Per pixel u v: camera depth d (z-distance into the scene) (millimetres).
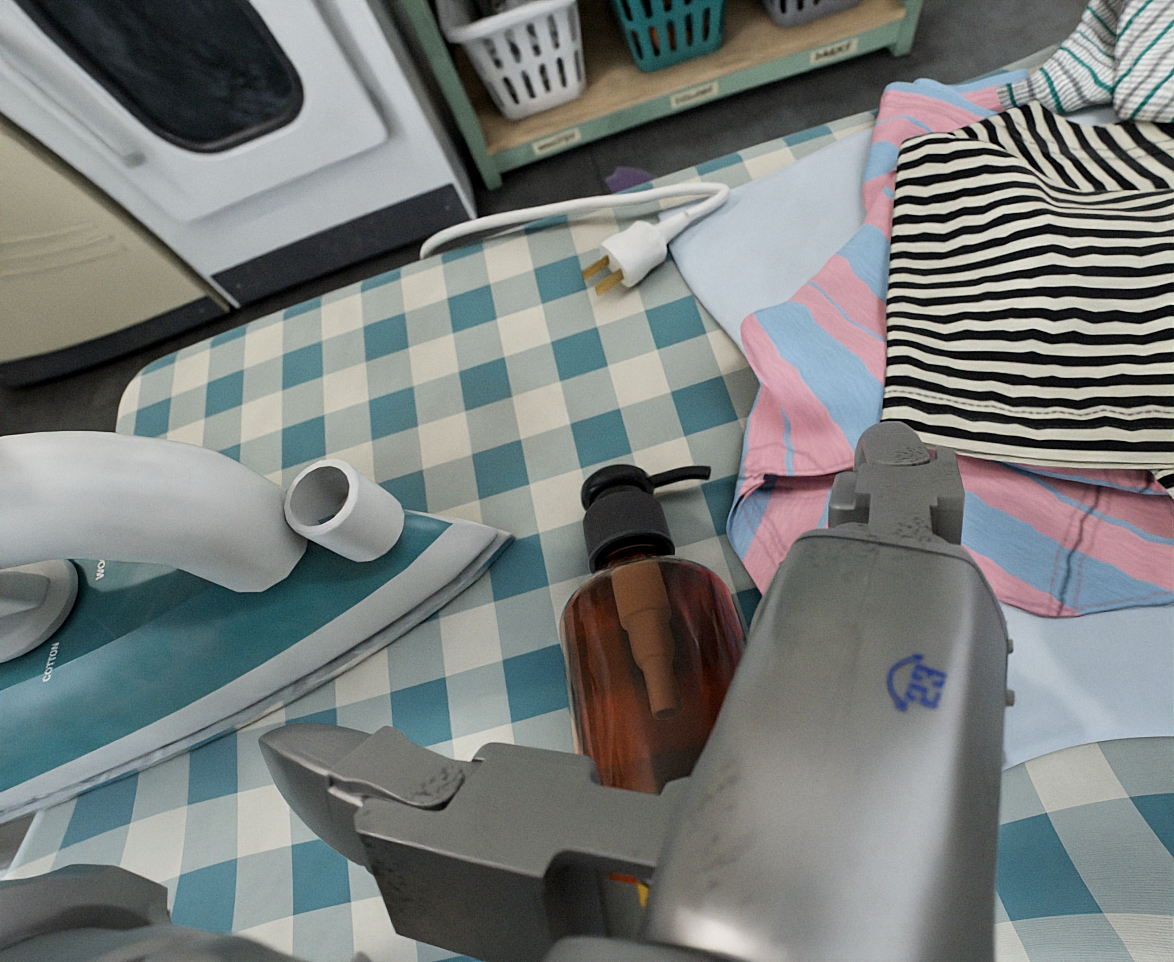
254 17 1076
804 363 249
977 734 79
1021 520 236
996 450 228
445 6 1385
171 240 1428
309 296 1652
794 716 83
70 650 221
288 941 233
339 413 329
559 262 340
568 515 281
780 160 338
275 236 1493
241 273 1561
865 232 289
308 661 255
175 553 185
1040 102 305
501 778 109
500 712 252
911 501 131
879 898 67
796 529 252
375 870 103
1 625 220
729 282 311
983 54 1527
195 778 266
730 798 79
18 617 220
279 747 124
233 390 351
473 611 272
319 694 270
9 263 1401
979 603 96
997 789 81
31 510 161
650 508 240
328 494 228
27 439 167
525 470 294
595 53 1637
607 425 295
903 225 281
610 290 326
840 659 87
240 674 243
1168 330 234
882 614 93
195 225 1411
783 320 257
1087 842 199
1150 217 250
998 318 248
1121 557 226
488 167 1611
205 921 243
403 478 306
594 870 94
